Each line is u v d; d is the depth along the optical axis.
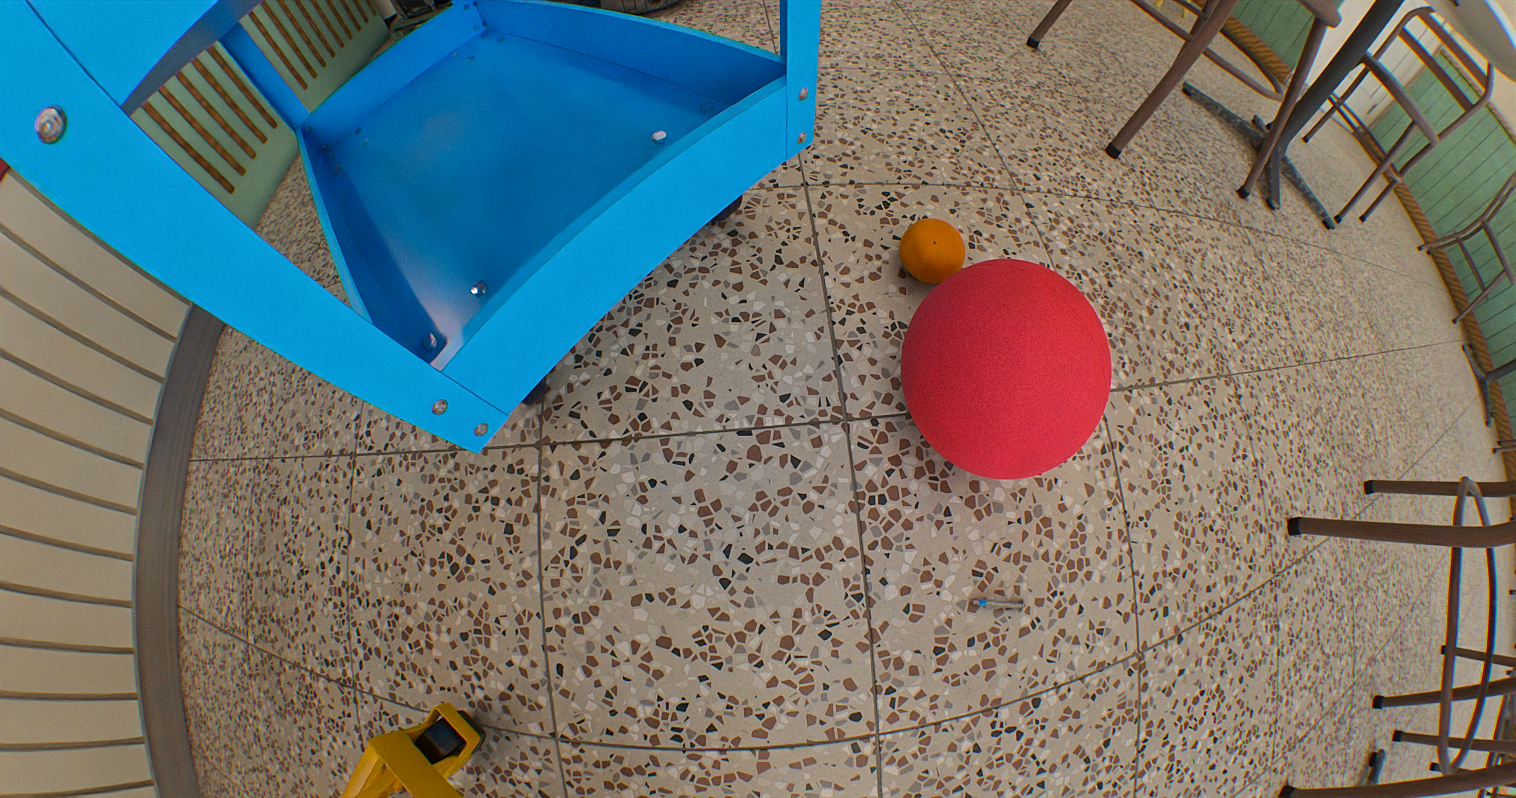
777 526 0.400
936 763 0.315
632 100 0.424
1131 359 0.446
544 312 0.273
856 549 0.391
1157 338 0.455
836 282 0.482
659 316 0.474
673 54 0.390
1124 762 0.287
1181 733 0.286
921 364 0.321
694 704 0.344
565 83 0.450
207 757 0.223
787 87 0.302
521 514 0.405
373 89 0.476
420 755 0.224
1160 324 0.462
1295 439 0.395
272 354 0.490
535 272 0.245
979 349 0.280
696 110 0.410
